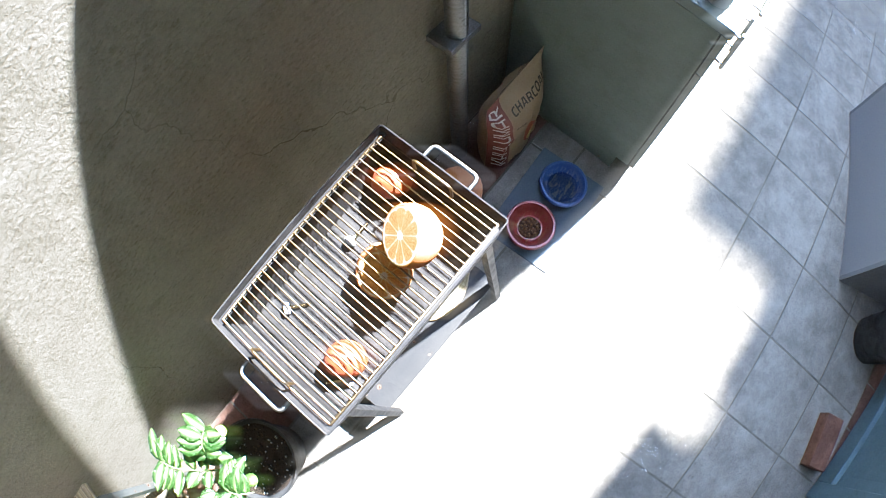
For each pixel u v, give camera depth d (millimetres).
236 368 1293
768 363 1407
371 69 920
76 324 598
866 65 1740
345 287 908
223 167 732
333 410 839
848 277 1416
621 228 1530
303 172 966
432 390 1410
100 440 820
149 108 518
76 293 568
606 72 1203
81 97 410
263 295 789
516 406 1396
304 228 856
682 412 1378
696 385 1398
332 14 707
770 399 1375
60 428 663
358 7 748
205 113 618
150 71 482
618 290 1480
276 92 727
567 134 1606
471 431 1378
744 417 1364
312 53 736
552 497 1321
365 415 966
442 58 1143
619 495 1316
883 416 1218
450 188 796
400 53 968
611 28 1053
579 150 1599
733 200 1554
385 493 1328
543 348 1439
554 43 1251
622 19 1002
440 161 1590
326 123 918
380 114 1081
